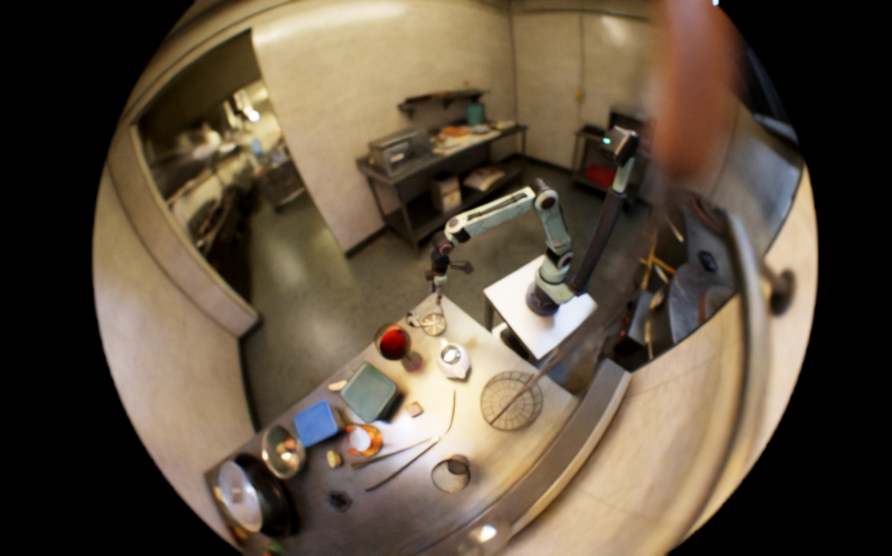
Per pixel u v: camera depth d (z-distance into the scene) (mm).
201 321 989
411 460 434
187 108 745
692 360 151
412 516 310
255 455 328
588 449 222
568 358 1259
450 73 1924
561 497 181
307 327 1660
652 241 65
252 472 256
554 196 439
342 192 1853
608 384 293
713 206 784
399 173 1562
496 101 2626
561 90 2248
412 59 1561
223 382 881
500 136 2013
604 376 306
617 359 805
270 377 1291
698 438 58
